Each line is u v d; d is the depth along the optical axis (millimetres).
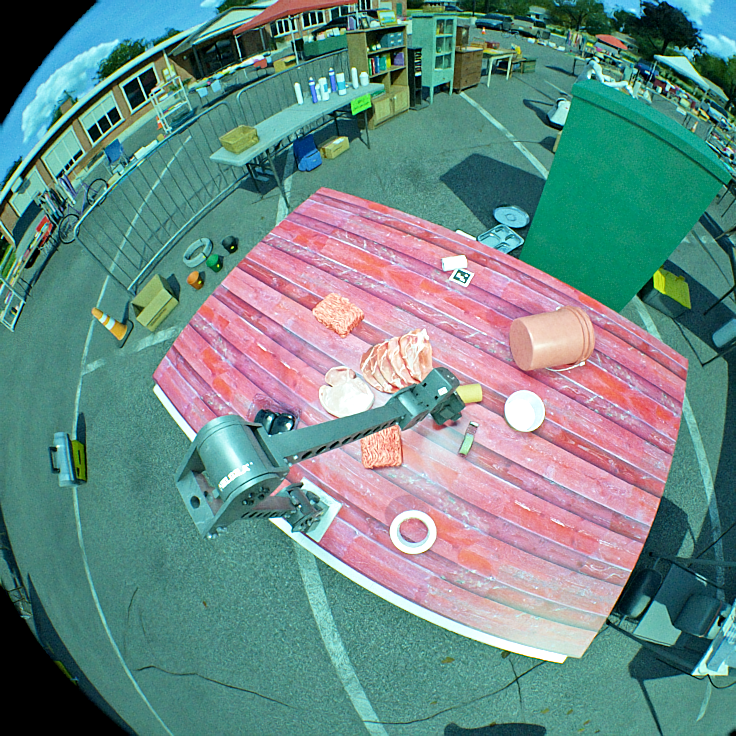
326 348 916
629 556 645
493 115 3387
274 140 1775
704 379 1770
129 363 1754
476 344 928
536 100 3915
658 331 1936
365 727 775
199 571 1187
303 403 842
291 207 2424
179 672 705
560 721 737
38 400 1468
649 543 1311
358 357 905
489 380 881
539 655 529
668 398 854
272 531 1367
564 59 7423
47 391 1542
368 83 2314
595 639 1062
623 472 759
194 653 861
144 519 1265
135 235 2484
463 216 2345
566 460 782
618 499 725
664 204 1098
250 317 963
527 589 629
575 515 714
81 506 1149
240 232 2311
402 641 1128
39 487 1021
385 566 662
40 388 1539
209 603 1097
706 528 1288
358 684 966
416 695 943
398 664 1054
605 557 652
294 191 2535
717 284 2220
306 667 991
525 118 3420
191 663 800
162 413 1606
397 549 683
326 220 1161
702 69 24979
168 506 1341
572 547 675
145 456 1461
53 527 896
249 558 1280
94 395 1606
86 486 1247
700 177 844
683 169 881
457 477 767
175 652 808
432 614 606
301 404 841
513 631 572
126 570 1035
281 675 930
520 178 2640
